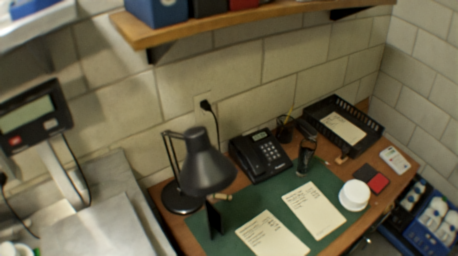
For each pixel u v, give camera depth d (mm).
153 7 432
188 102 915
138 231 637
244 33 882
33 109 465
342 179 1021
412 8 1210
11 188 665
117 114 783
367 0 729
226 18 511
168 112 891
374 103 1769
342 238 823
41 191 719
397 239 1355
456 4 934
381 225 1450
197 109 947
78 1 536
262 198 972
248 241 839
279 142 1189
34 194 707
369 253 1472
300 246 813
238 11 532
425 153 1491
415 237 1281
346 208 914
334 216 891
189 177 574
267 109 1171
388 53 1508
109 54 667
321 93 1350
